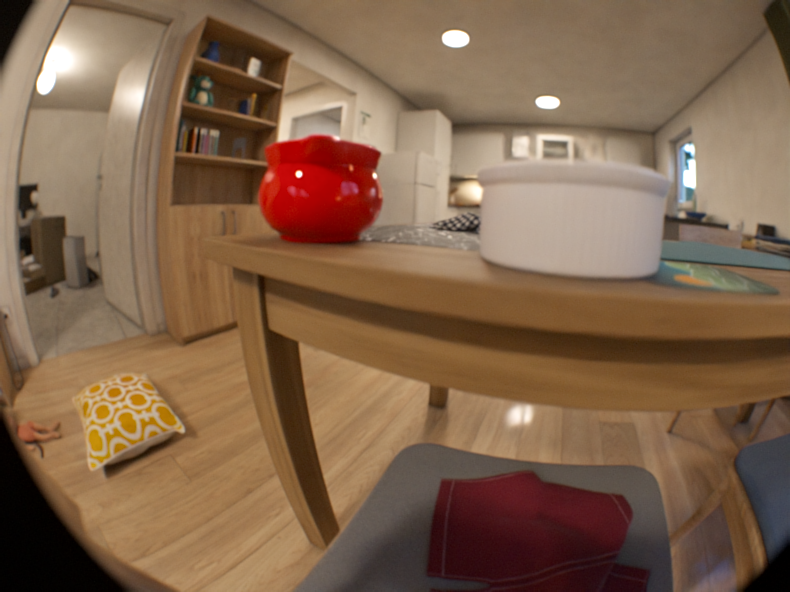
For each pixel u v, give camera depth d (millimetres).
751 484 116
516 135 4793
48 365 393
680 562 186
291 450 353
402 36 2373
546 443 859
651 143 4104
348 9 1878
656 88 2521
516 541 185
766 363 128
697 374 163
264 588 219
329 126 5026
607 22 1681
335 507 556
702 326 133
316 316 297
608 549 141
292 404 367
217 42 1239
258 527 405
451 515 238
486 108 4361
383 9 1917
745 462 163
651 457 655
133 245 1154
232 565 246
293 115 3601
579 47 2191
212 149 1437
